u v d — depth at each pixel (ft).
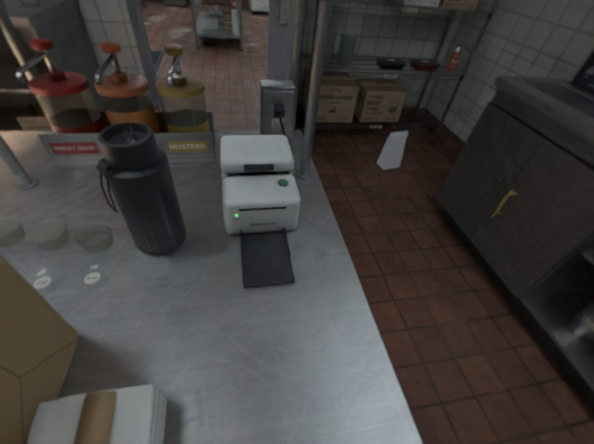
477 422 3.793
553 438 3.738
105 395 1.067
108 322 1.477
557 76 5.868
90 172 2.314
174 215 1.678
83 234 1.864
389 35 8.142
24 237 1.808
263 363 1.400
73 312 1.498
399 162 7.970
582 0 5.373
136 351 1.389
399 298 5.037
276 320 1.562
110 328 1.456
